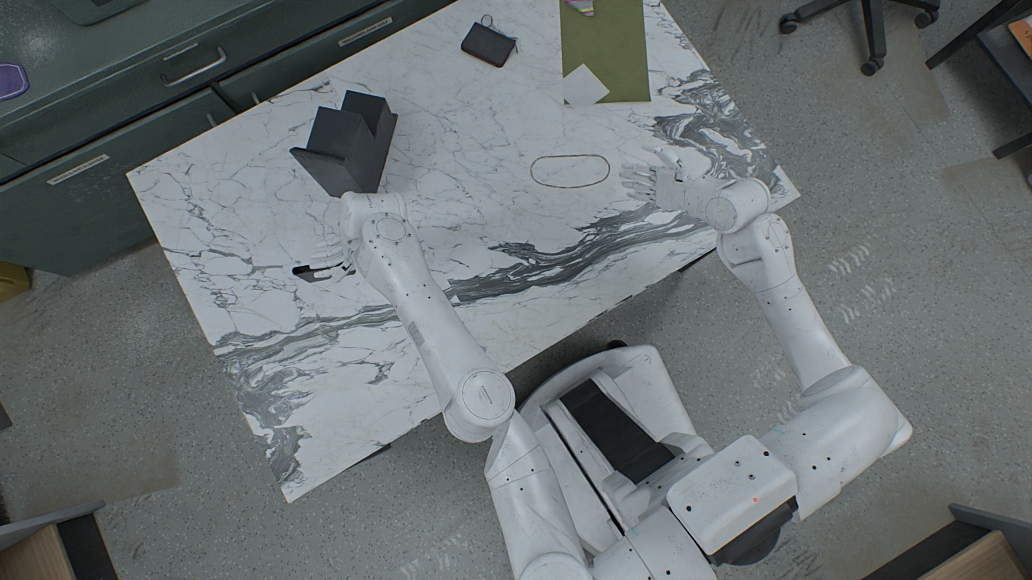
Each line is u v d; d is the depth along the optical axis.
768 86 2.100
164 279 1.960
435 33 1.295
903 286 1.958
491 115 1.257
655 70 1.278
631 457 1.129
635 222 1.210
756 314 1.939
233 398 1.884
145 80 1.326
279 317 1.171
